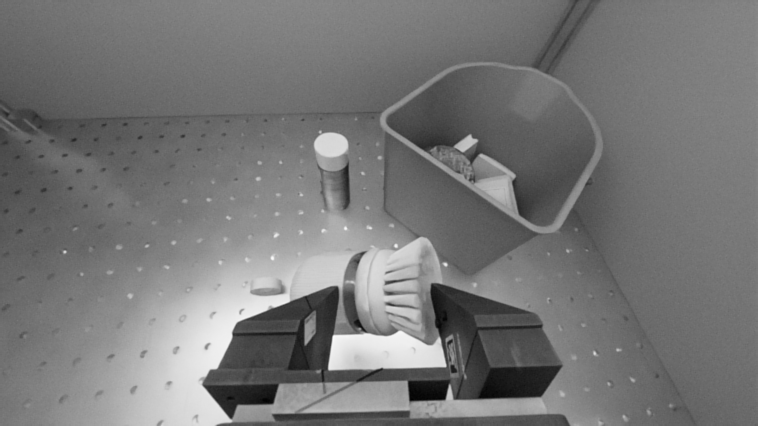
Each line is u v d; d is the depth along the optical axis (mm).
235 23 559
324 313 145
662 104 480
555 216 347
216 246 552
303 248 567
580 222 666
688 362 468
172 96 677
